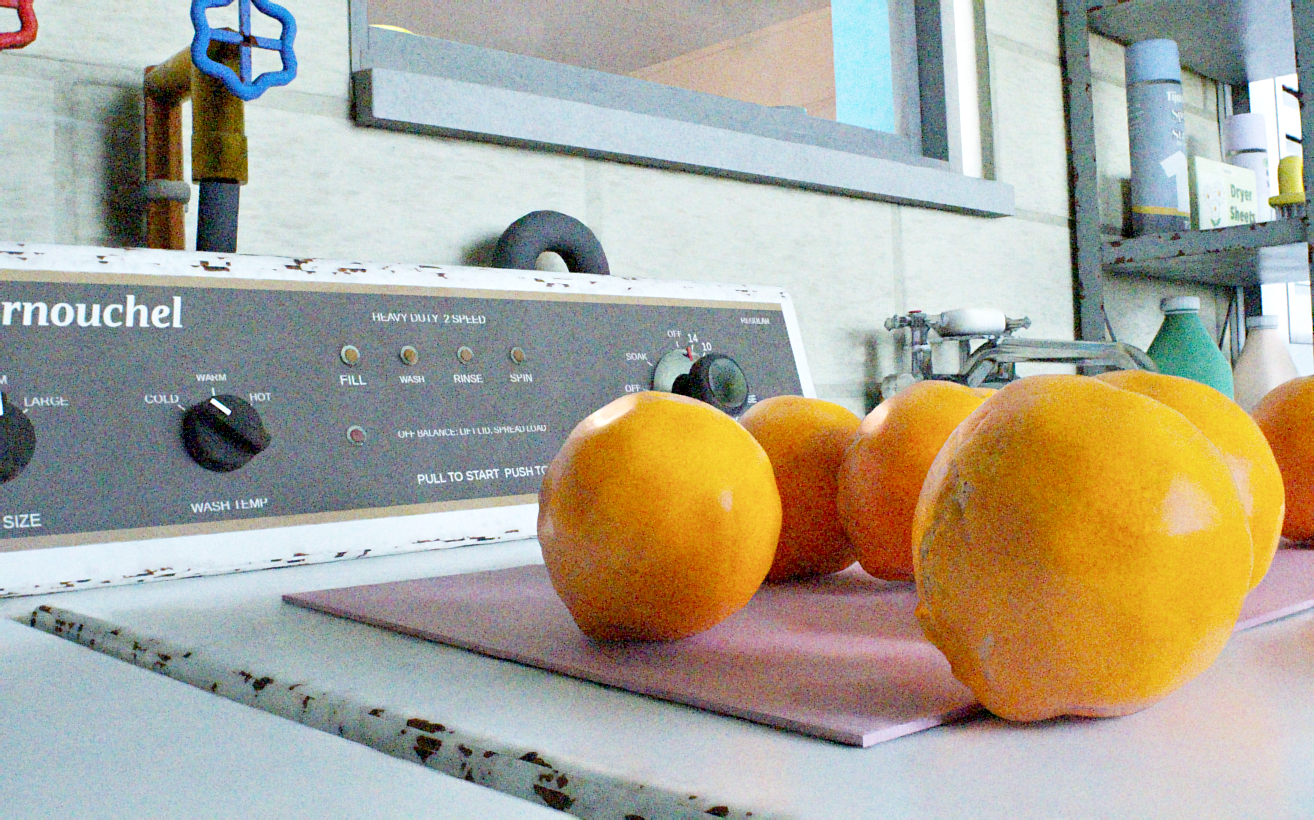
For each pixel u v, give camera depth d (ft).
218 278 2.080
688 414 1.086
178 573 1.891
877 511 1.314
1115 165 5.214
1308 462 1.464
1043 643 0.739
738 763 0.746
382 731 0.915
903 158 4.364
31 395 1.815
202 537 1.932
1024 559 0.737
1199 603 0.729
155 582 1.869
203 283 2.058
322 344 2.178
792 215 3.747
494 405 2.390
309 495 2.076
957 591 0.772
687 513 1.032
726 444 1.071
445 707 0.925
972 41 4.582
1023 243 4.665
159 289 2.003
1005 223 4.580
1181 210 4.723
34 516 1.768
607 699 0.933
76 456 1.835
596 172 3.221
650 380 2.688
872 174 3.884
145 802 0.741
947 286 4.297
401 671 1.067
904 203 4.123
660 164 3.329
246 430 1.948
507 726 0.860
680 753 0.774
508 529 2.329
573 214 3.158
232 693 1.103
